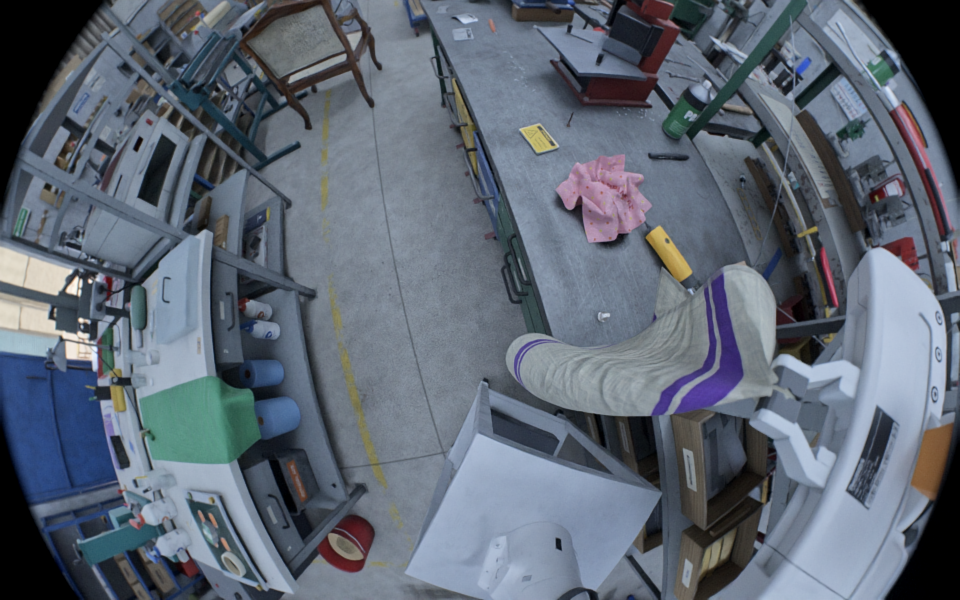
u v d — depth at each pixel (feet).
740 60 2.948
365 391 4.223
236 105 3.433
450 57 1.873
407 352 4.303
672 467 1.569
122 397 1.403
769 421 0.208
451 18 2.012
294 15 1.973
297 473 3.024
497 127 1.733
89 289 0.971
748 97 1.016
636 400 0.492
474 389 4.225
